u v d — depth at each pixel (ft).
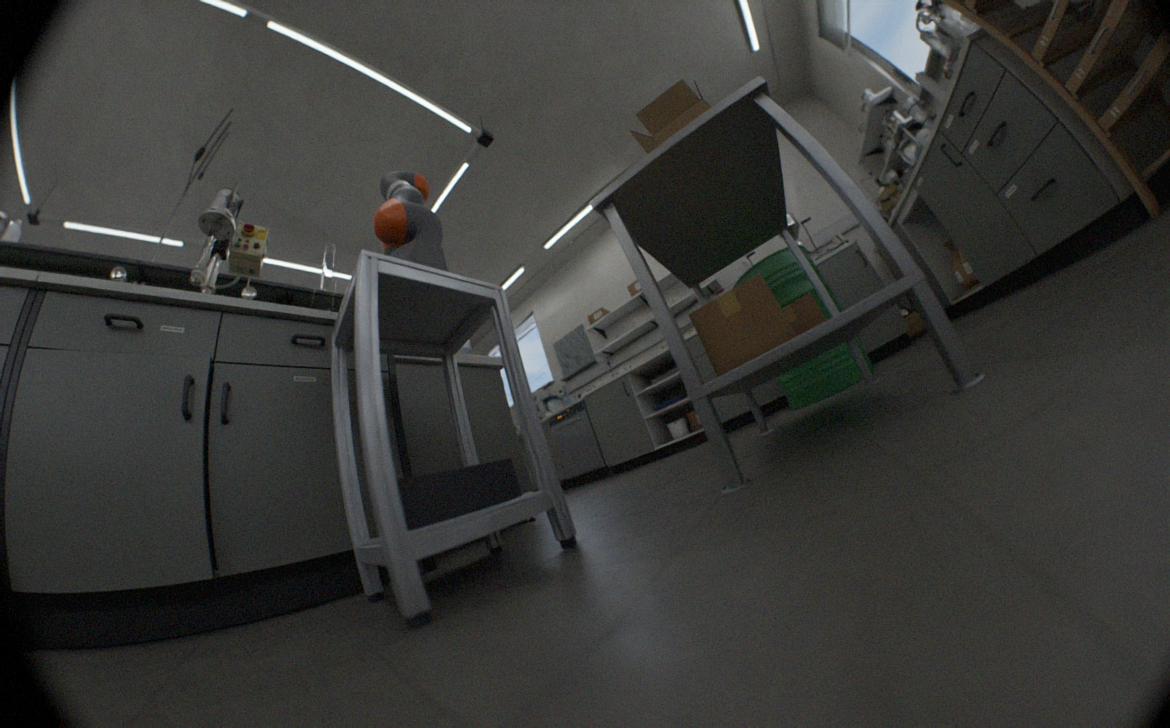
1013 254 2.508
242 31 2.124
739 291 2.428
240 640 0.850
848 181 1.625
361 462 2.516
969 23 1.414
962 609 0.271
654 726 0.376
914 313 6.100
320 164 5.738
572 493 8.336
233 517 1.378
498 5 4.402
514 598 1.329
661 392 10.963
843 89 6.640
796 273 5.234
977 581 0.294
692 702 0.411
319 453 2.212
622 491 4.618
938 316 1.318
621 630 0.784
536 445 2.370
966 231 3.375
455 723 0.454
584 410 10.861
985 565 0.308
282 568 1.621
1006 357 1.115
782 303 5.315
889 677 0.258
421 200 3.300
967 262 3.905
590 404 10.362
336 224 7.573
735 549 1.068
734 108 2.077
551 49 5.800
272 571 1.541
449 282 2.391
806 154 1.821
